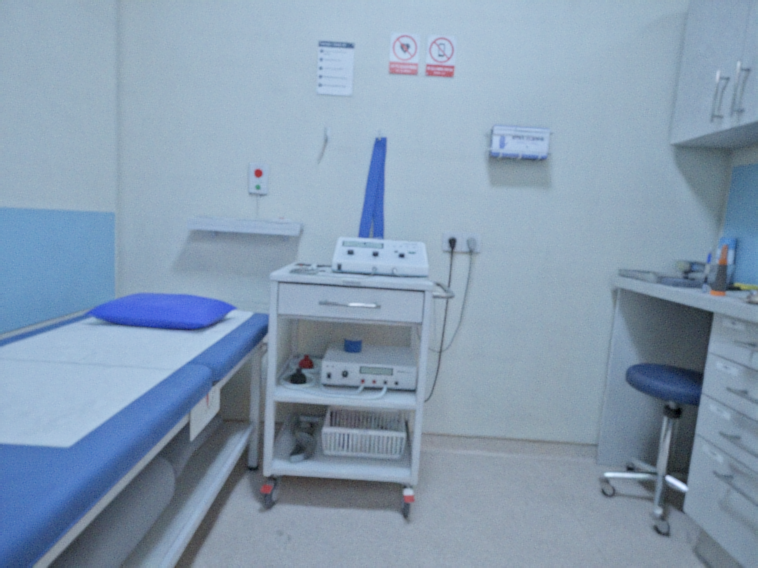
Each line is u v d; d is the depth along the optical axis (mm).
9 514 578
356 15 1916
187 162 1994
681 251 2024
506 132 1897
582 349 2081
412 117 1964
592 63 1932
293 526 1549
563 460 2124
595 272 2038
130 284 2061
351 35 1926
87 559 932
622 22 1912
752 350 1234
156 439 888
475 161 1984
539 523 1650
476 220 2015
